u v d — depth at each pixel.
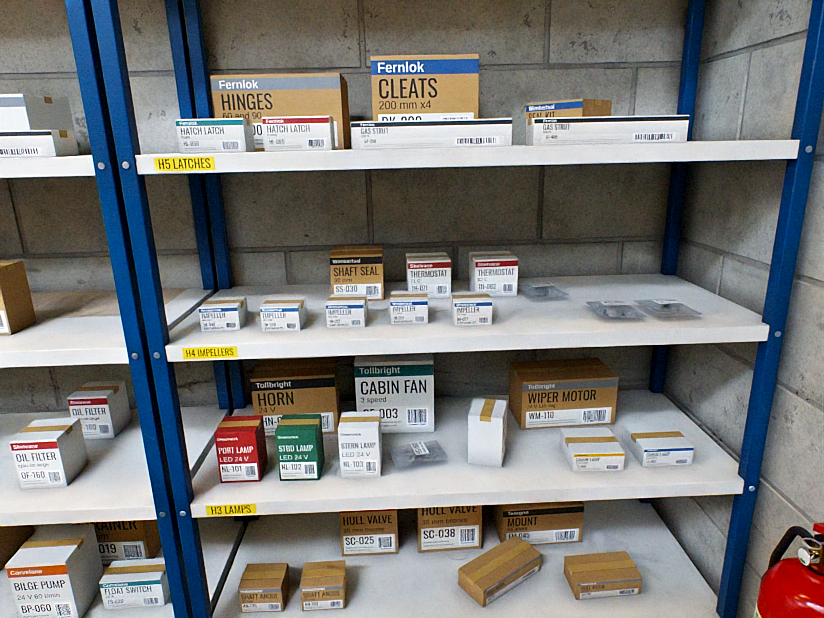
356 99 1.377
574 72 1.380
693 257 1.423
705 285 1.371
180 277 1.484
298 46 1.340
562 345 1.056
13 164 0.926
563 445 1.273
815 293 1.009
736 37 1.216
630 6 1.344
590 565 1.357
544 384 1.351
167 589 1.347
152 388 1.056
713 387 1.350
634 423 1.401
